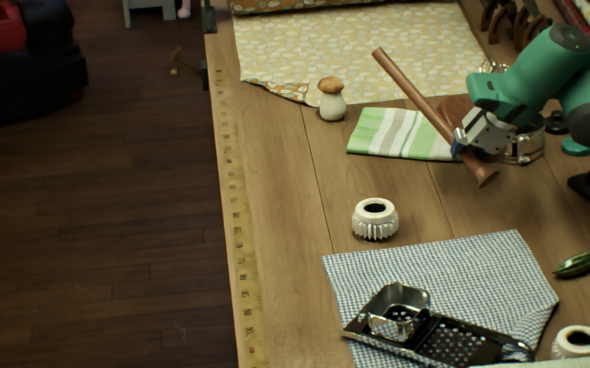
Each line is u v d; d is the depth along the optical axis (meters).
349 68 2.938
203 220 4.108
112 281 3.847
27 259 3.966
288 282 2.247
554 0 3.206
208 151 4.479
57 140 4.595
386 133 2.637
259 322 2.154
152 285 3.821
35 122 4.717
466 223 2.379
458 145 2.338
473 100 2.237
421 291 2.085
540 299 2.171
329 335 2.117
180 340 3.593
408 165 2.564
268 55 3.015
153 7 5.554
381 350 2.077
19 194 4.294
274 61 2.986
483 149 2.360
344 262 2.290
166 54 5.153
